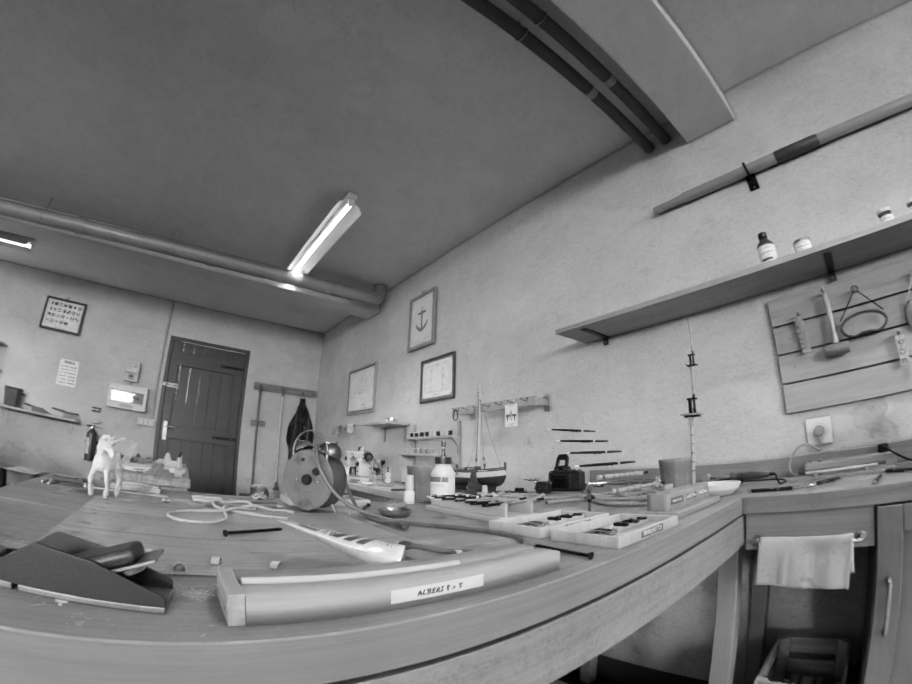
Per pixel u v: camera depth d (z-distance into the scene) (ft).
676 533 1.608
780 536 2.083
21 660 0.315
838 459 2.629
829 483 2.156
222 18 3.578
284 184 6.874
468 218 8.031
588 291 5.929
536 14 3.470
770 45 3.489
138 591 0.585
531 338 6.710
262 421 13.380
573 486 4.203
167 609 0.623
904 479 1.528
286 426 13.916
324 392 14.392
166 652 0.484
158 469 5.386
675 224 4.889
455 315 8.631
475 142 5.947
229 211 7.590
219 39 3.856
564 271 6.398
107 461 1.569
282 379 14.261
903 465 2.041
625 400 5.058
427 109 5.301
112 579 0.565
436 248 9.239
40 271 9.462
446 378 8.383
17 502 0.995
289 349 14.702
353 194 7.206
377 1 3.642
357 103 5.156
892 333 2.535
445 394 8.297
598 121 5.333
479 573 1.014
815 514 1.932
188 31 3.642
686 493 2.182
